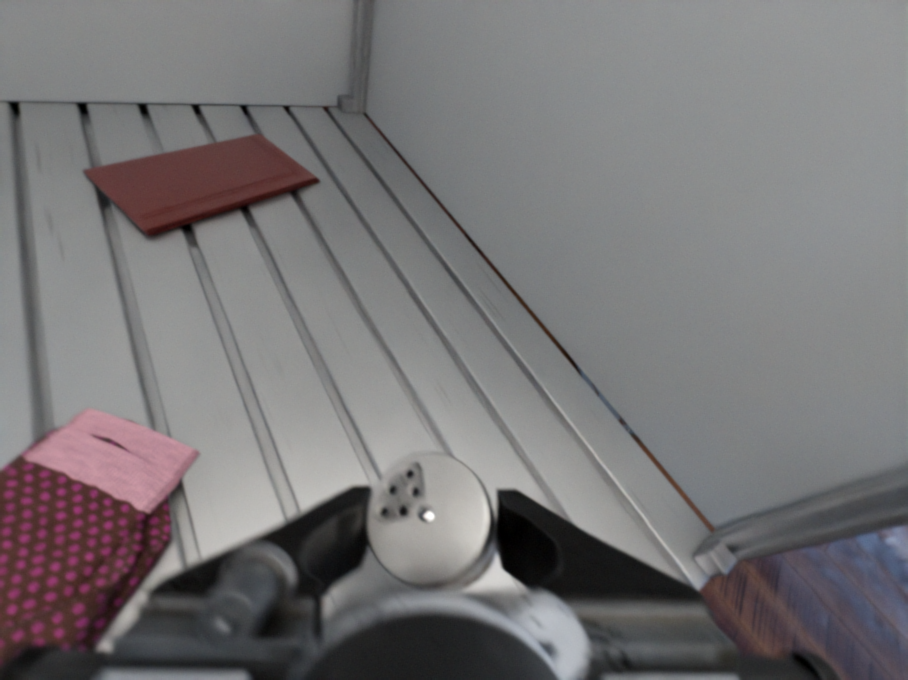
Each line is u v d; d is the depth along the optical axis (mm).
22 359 274
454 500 157
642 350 338
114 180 387
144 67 465
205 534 240
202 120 520
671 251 294
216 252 375
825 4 197
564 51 318
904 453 220
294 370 321
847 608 1123
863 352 222
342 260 411
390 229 462
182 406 282
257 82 534
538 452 332
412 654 58
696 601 99
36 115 428
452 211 507
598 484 328
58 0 395
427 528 152
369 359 346
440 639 62
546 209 380
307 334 360
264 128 524
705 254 275
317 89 579
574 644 74
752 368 271
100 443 243
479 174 444
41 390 276
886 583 1206
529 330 419
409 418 321
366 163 550
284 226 420
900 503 216
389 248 442
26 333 286
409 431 314
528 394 367
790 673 86
